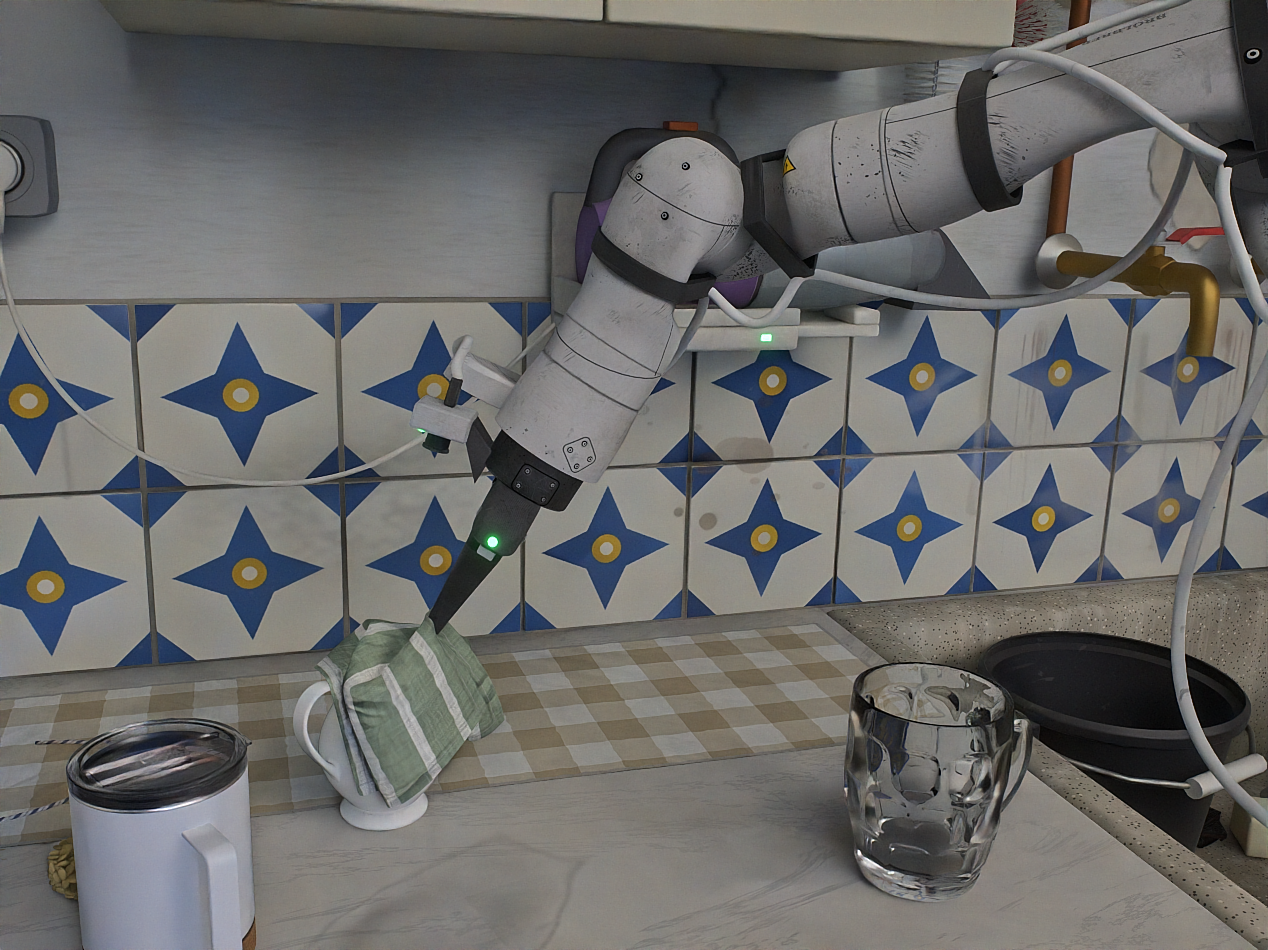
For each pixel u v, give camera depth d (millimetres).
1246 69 570
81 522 1006
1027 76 635
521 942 702
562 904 738
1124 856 809
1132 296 1269
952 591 1282
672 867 781
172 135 968
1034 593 1307
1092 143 616
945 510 1255
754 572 1205
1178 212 1266
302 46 981
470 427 754
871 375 1194
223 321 1002
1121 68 605
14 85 927
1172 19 605
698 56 1003
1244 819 1219
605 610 1168
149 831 617
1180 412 1317
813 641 1153
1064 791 895
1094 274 1142
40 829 799
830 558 1228
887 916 736
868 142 667
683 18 799
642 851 798
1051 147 622
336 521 1069
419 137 1025
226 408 1019
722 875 774
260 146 989
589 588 1157
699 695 1030
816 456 1202
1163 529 1347
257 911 723
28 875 751
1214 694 1133
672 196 695
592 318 729
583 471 747
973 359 1223
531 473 746
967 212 670
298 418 1038
